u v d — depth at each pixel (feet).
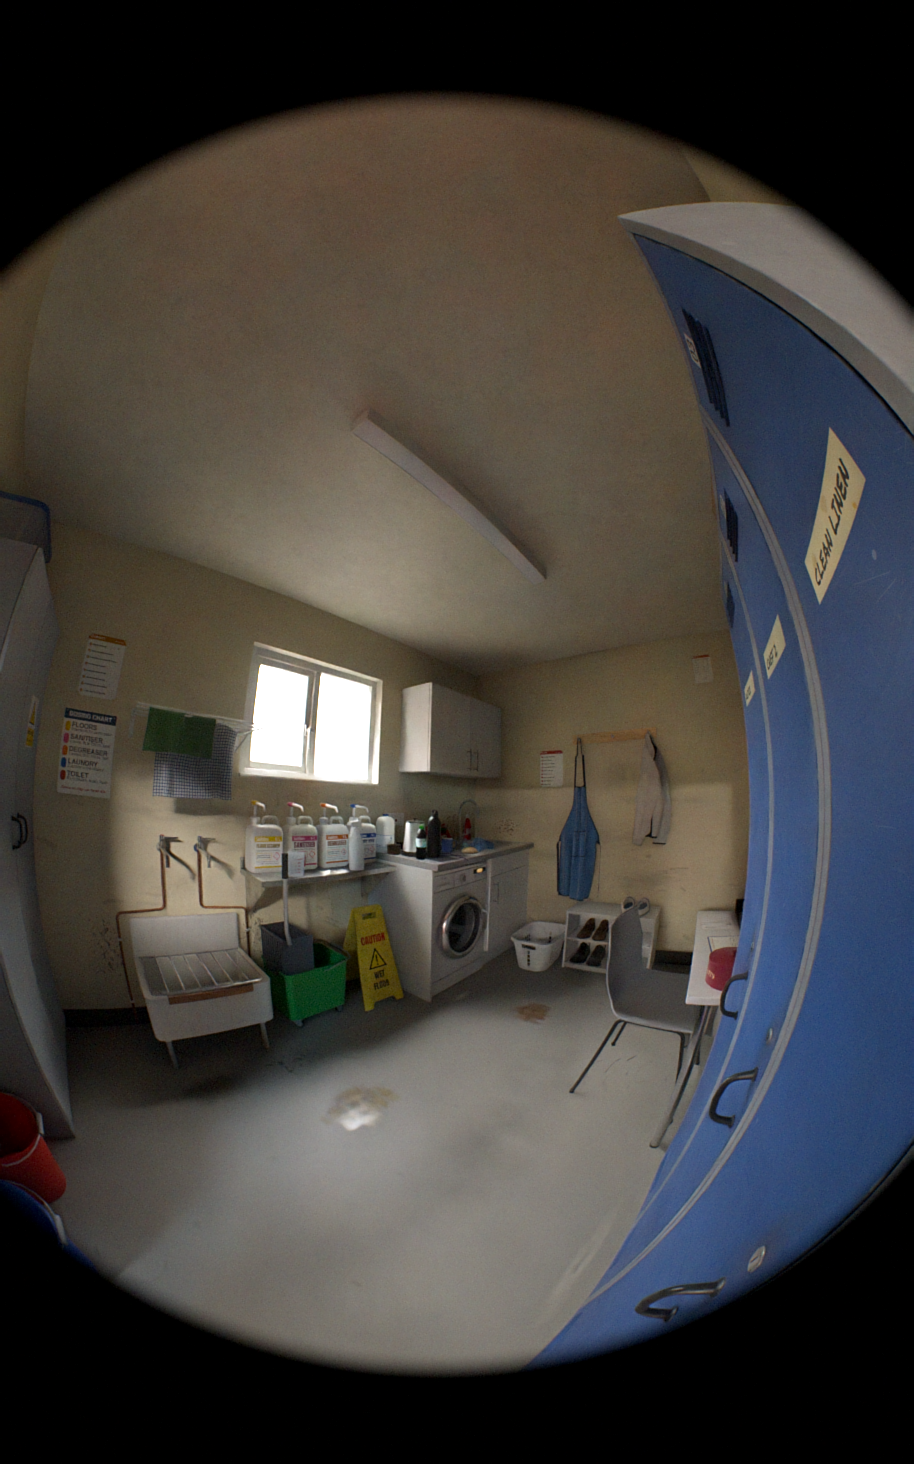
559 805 9.386
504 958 8.305
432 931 6.433
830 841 0.595
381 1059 4.224
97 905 3.505
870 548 0.261
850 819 0.477
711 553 4.521
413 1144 2.475
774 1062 0.510
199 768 4.662
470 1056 4.375
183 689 5.101
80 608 3.630
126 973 3.523
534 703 10.303
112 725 4.107
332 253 1.024
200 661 5.353
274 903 5.964
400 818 8.527
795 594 0.729
